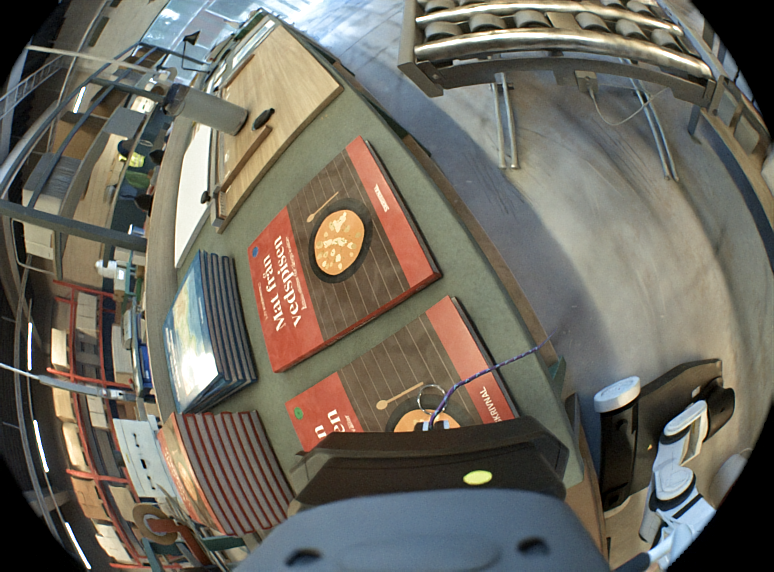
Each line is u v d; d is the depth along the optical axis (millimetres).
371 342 333
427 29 575
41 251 552
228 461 339
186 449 302
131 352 2128
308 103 478
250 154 562
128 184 4342
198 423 349
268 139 537
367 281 328
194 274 500
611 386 736
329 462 96
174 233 876
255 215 530
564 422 197
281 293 413
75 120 597
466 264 284
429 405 262
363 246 339
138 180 4381
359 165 364
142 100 3022
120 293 2179
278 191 496
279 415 410
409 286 297
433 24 553
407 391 278
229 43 1699
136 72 1206
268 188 520
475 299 273
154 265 747
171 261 813
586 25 299
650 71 248
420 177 330
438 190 331
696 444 210
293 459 380
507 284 898
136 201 1215
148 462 1380
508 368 242
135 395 2061
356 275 338
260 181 545
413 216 327
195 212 724
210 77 1499
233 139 671
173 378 549
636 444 494
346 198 367
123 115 937
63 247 659
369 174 352
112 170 3751
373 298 319
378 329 331
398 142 359
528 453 79
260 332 462
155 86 1332
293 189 469
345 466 92
